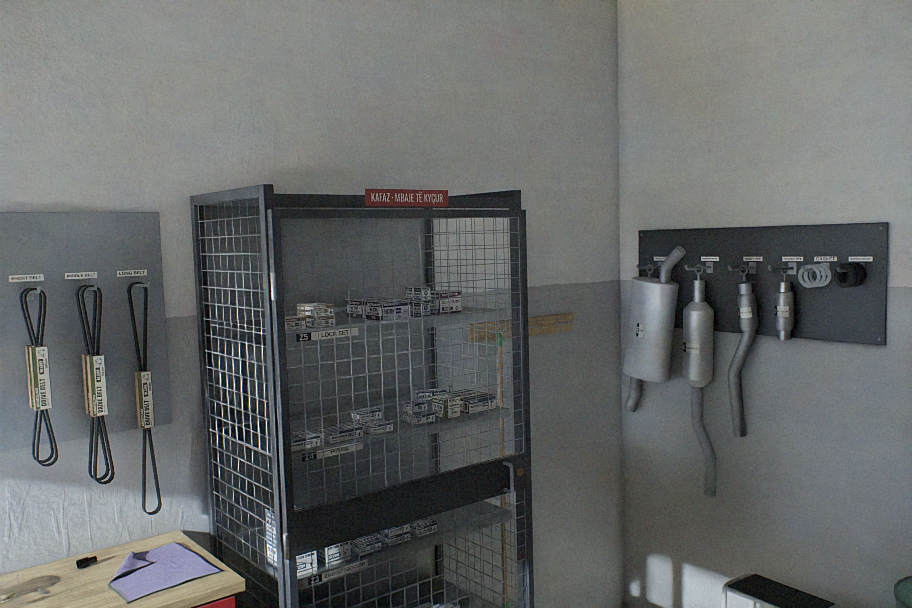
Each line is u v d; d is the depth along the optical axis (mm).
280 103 2648
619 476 3861
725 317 3352
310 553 2289
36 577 2162
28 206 2192
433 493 2438
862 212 2896
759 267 3213
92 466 2331
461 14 3109
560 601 3638
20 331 2182
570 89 3514
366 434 2417
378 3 2868
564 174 3517
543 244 3456
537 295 3448
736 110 3254
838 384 3014
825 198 2998
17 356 2180
